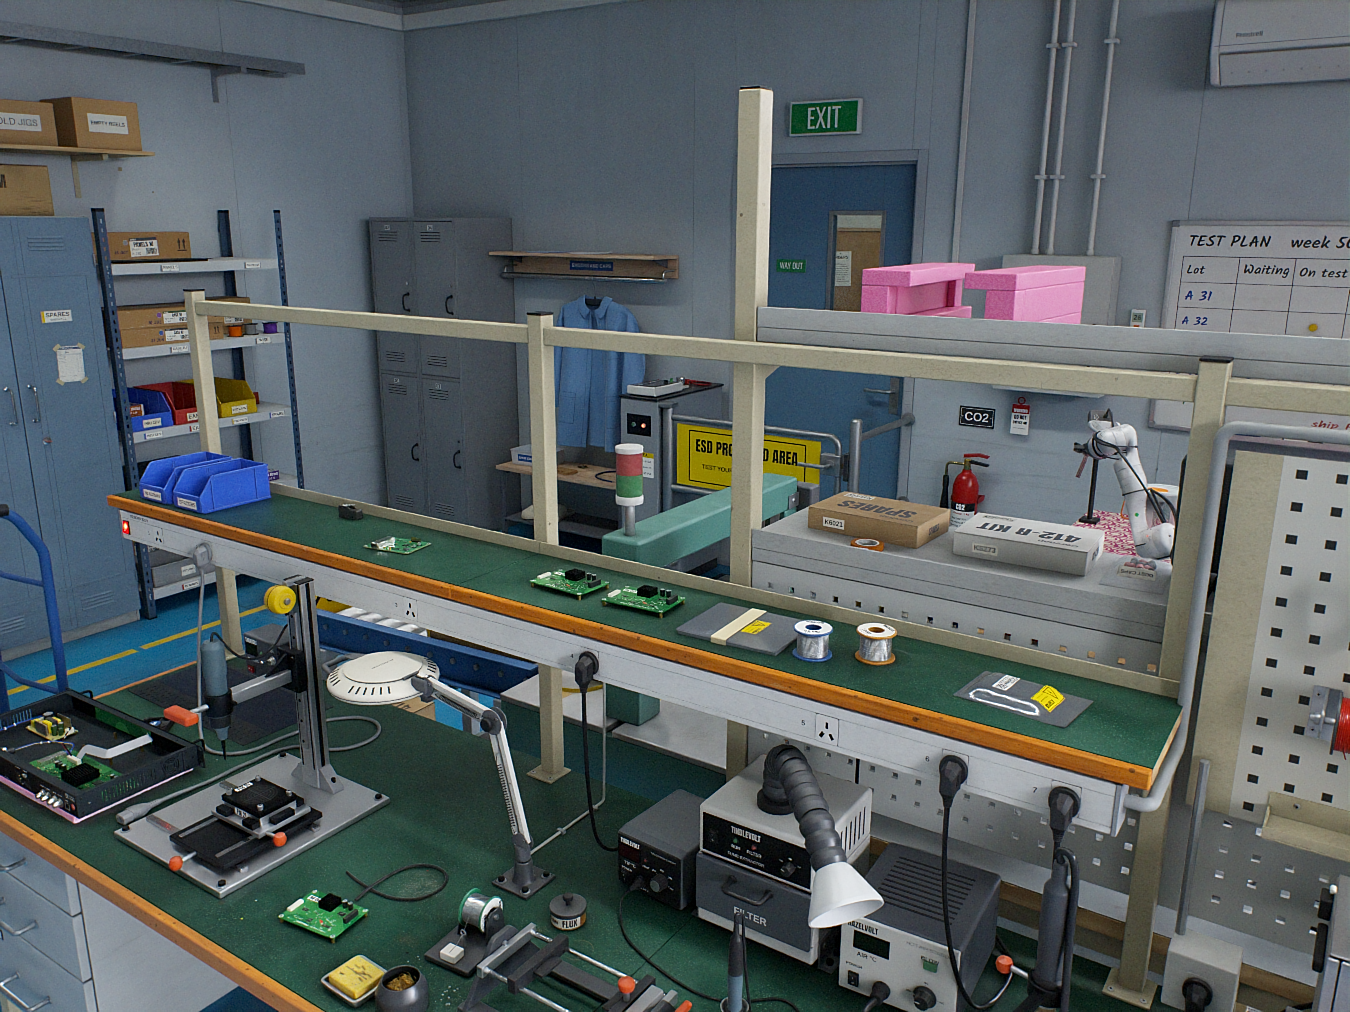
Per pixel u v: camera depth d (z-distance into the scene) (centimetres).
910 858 153.3
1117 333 133.0
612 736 204.4
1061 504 463.8
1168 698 133.1
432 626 177.2
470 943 152.9
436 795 193.9
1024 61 434.1
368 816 187.0
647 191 548.7
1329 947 106.5
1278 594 124.4
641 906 162.9
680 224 541.8
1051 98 427.8
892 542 172.0
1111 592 150.3
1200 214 410.3
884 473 511.8
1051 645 146.7
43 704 219.5
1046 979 117.2
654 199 547.4
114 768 200.4
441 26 599.2
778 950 150.7
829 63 480.1
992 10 436.8
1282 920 149.2
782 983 146.6
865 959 141.6
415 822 185.3
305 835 179.1
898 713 130.8
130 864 172.9
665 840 162.8
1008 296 140.2
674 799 174.3
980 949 143.7
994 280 140.8
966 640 147.4
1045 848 153.5
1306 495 120.6
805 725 139.4
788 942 148.0
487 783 198.1
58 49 466.8
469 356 591.4
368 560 185.5
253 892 165.9
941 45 451.1
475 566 182.5
